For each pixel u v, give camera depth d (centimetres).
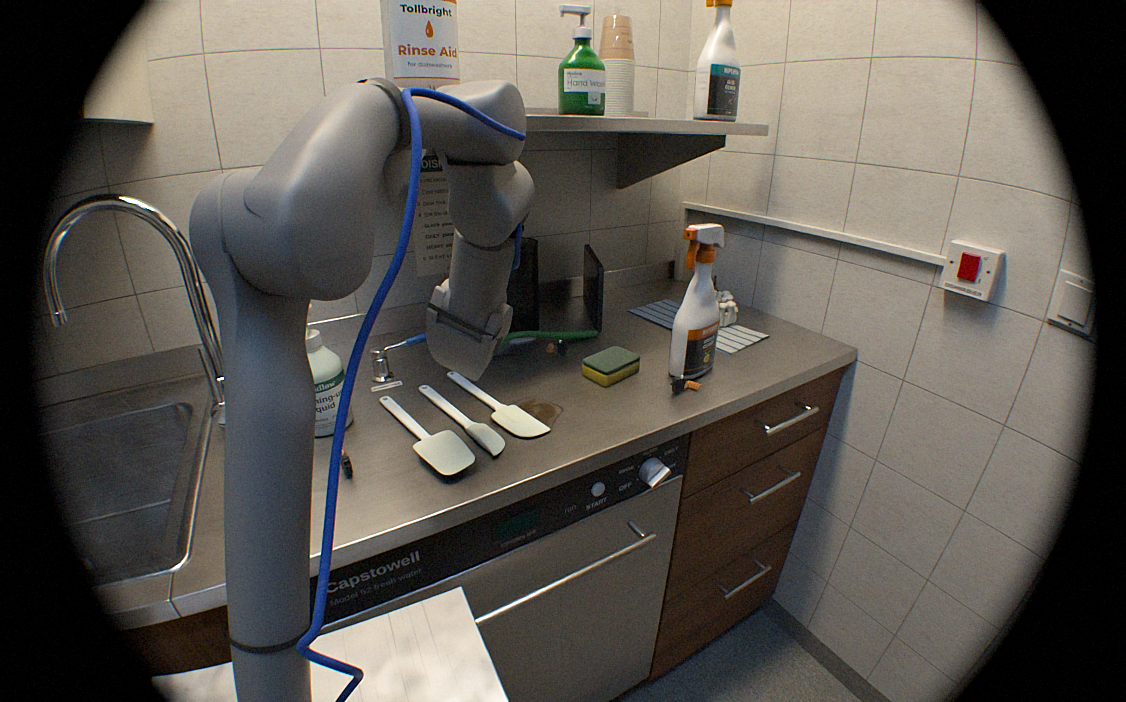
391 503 54.9
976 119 66.5
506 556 64.5
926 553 87.9
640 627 92.9
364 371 85.7
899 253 82.3
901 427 89.5
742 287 119.1
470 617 48.5
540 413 72.8
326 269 21.4
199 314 62.0
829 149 91.3
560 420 71.2
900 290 84.9
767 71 99.0
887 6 73.6
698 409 74.0
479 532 60.2
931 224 77.4
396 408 72.8
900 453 90.5
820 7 84.6
